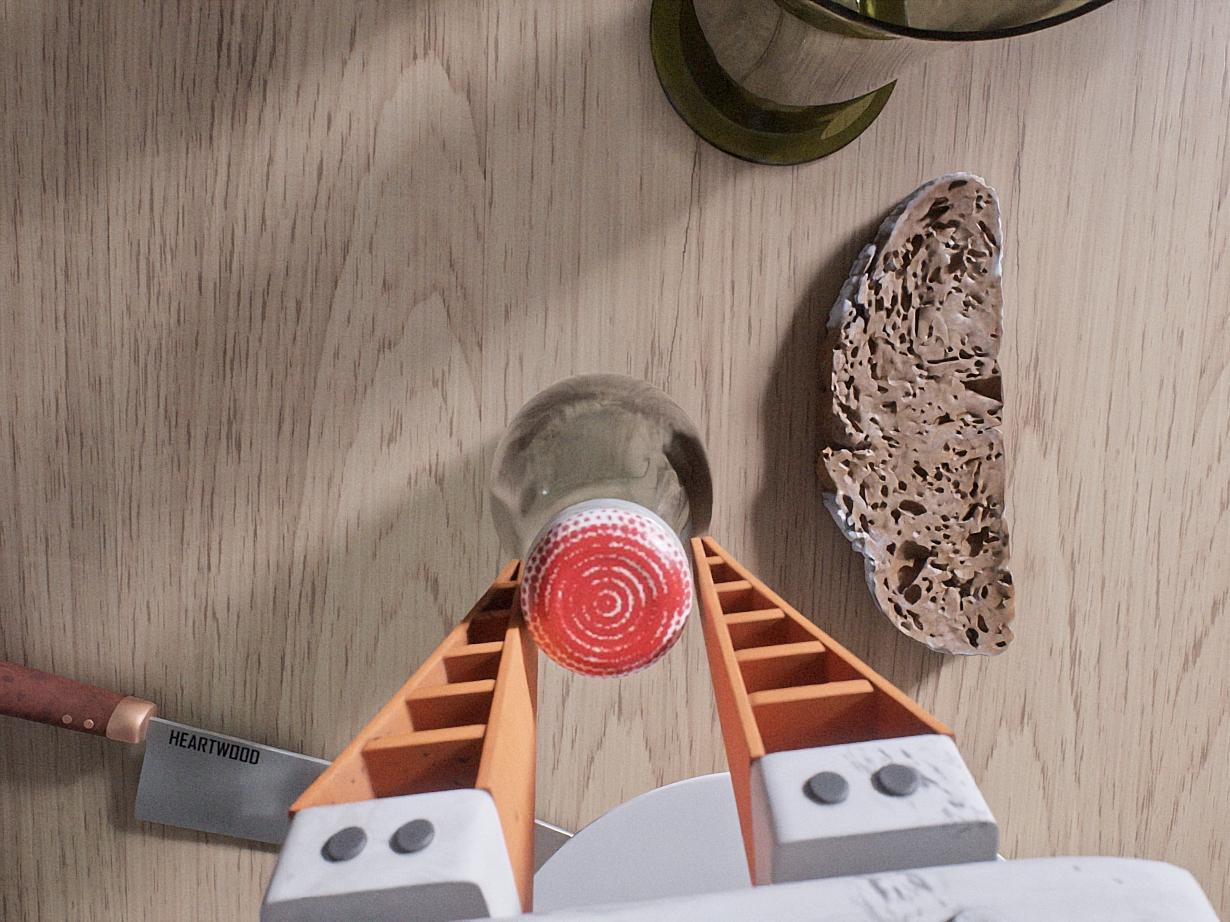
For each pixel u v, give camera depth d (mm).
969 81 321
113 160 317
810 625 128
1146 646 347
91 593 335
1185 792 354
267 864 349
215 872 349
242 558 335
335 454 331
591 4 315
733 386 332
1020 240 328
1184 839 357
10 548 332
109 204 319
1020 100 323
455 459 332
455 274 325
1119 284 331
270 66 315
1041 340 333
